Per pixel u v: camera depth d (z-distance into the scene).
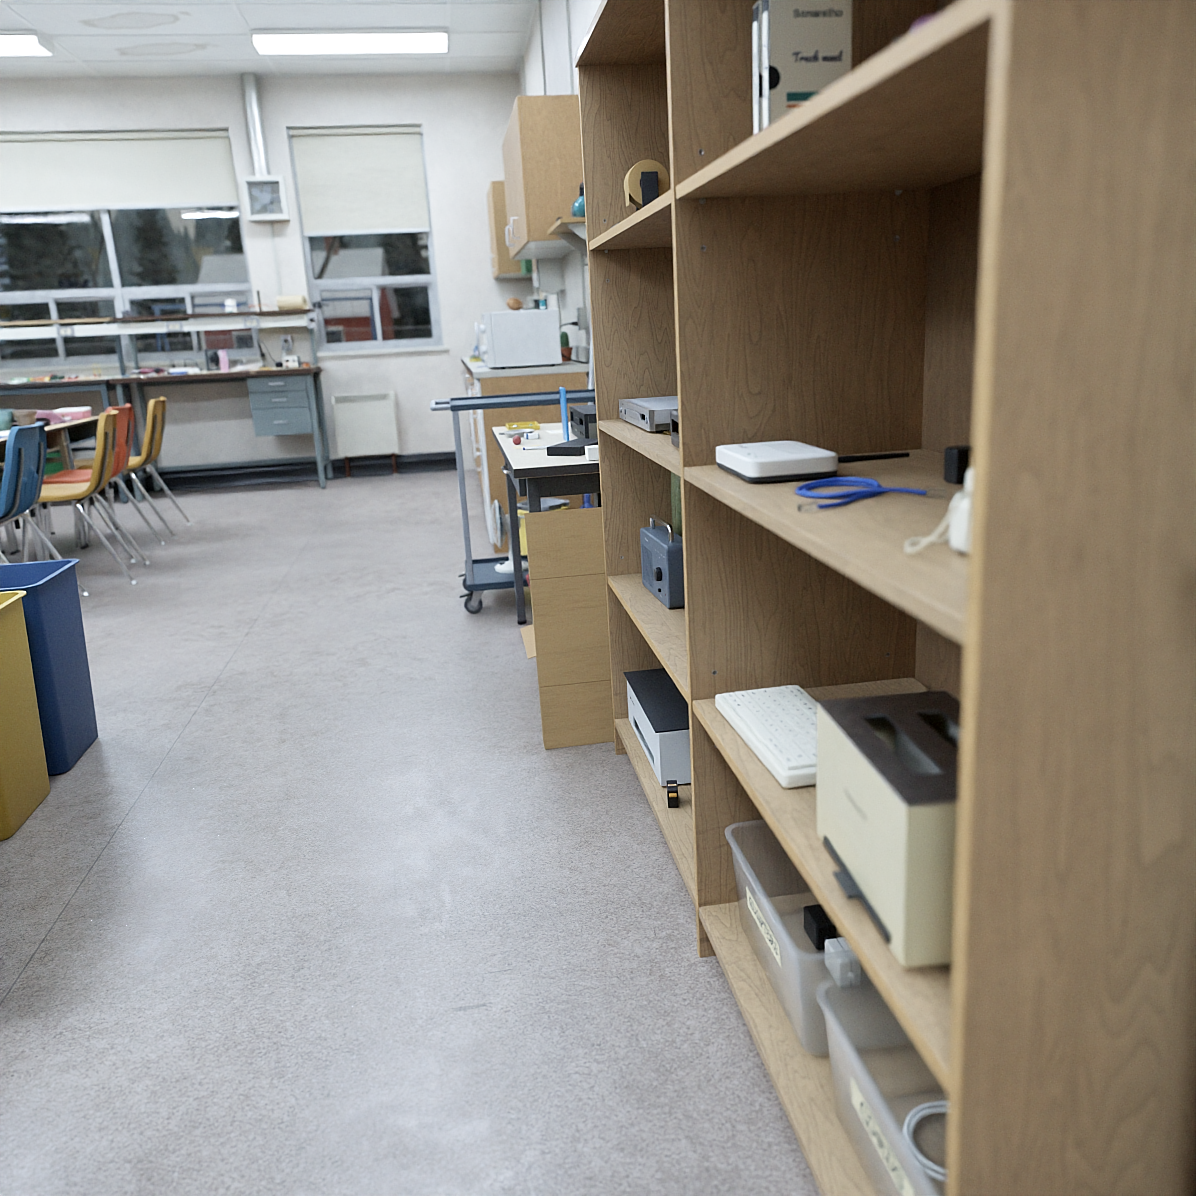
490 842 2.203
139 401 7.767
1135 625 0.708
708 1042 1.559
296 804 2.439
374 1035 1.617
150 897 2.063
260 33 6.310
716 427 1.534
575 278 5.539
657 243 2.199
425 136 7.667
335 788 2.513
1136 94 0.616
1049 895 0.755
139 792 2.556
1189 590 0.708
